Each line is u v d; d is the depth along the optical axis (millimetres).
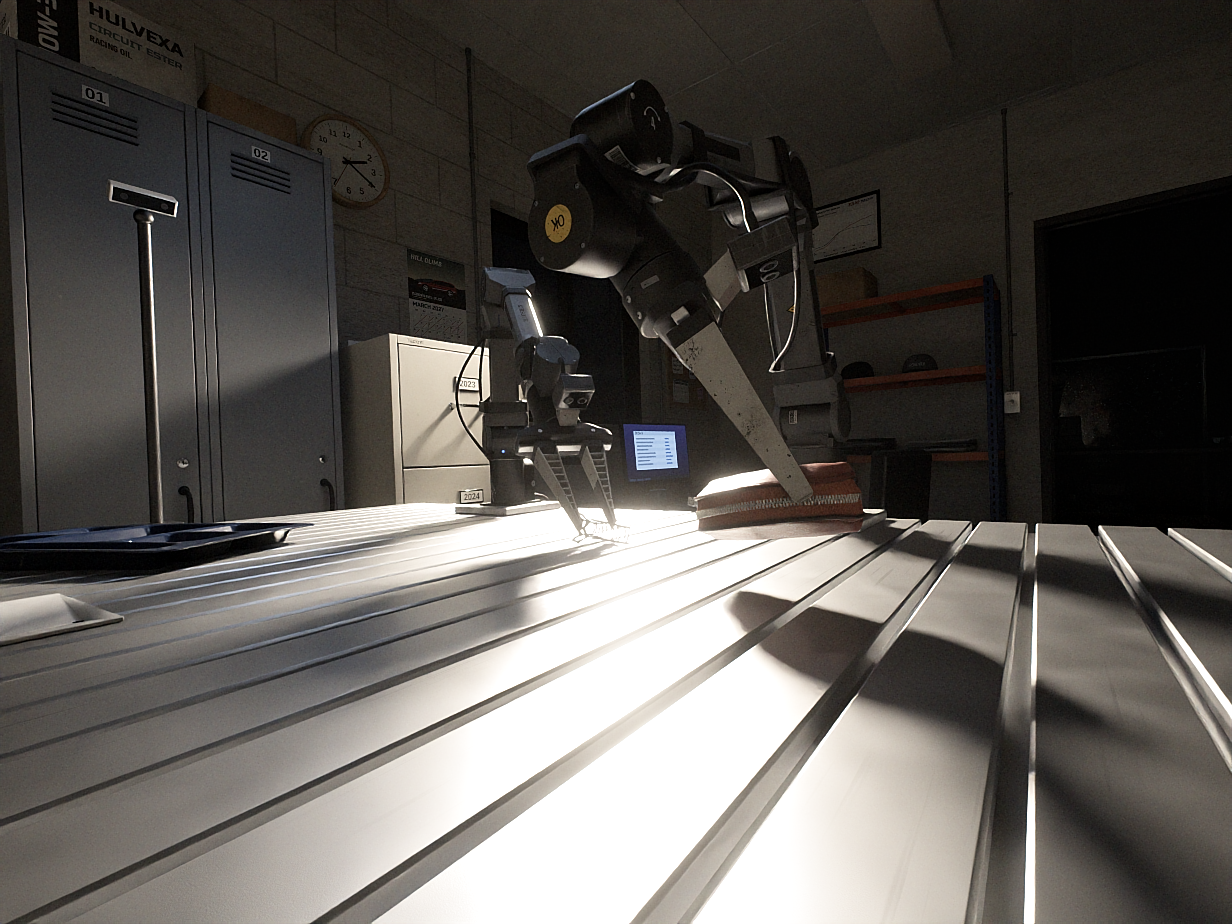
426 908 125
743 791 164
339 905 127
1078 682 229
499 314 1054
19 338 1049
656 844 143
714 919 119
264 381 1368
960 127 3153
